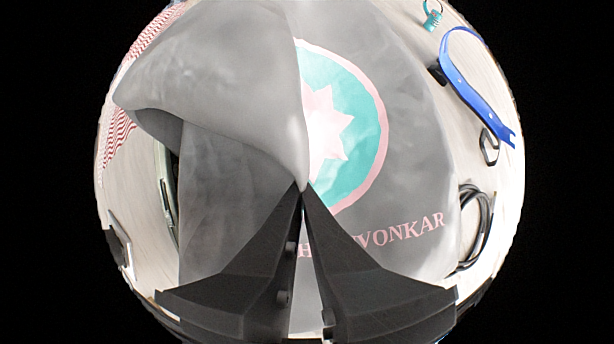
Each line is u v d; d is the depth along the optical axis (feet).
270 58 0.218
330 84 0.496
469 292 0.540
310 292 0.456
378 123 0.510
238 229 0.291
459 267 0.521
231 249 0.269
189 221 0.336
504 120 0.640
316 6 0.419
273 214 0.236
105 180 0.502
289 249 0.198
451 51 0.639
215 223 0.311
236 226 0.295
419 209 0.429
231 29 0.195
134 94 0.223
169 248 0.512
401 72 0.466
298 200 0.276
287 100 0.233
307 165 0.273
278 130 0.238
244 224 0.296
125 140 0.531
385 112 0.501
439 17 0.479
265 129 0.236
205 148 0.457
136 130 0.538
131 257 0.466
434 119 0.449
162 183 0.443
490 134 0.610
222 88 0.210
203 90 0.211
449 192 0.413
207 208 0.351
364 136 0.520
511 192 0.602
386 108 0.499
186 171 0.444
